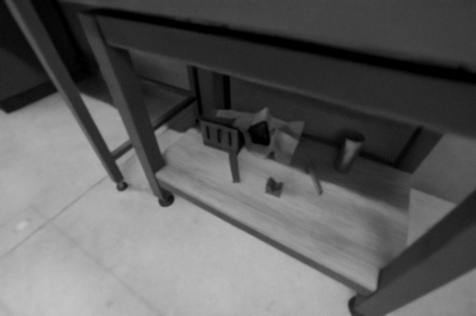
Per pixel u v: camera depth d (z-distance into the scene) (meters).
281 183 0.741
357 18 0.210
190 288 0.758
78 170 1.144
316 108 1.042
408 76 0.263
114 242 0.874
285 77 0.343
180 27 0.402
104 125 1.411
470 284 0.755
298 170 0.833
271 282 0.769
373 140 0.993
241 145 0.899
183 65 1.303
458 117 0.261
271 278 0.778
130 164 1.169
